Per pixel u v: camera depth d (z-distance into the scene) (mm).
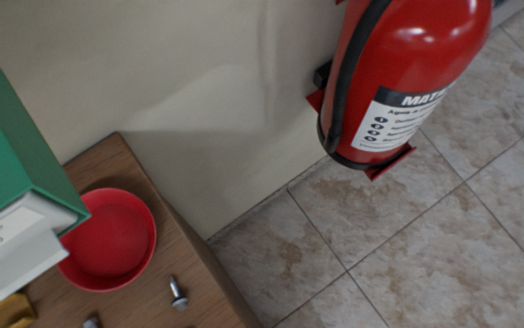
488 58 1554
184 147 698
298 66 714
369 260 1382
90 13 369
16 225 230
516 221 1410
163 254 498
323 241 1397
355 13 493
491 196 1431
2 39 338
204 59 530
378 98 556
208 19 472
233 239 1400
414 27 455
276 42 605
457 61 480
